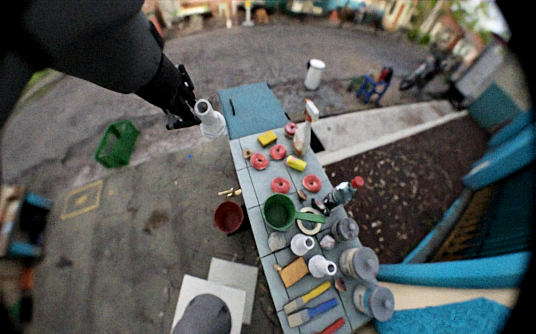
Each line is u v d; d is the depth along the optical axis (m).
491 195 0.740
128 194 1.441
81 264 1.031
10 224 0.692
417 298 0.410
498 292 0.165
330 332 0.400
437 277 0.387
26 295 0.713
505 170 0.708
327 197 0.584
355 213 1.037
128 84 0.134
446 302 0.294
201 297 0.549
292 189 0.676
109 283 1.003
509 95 1.254
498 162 0.771
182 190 1.497
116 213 1.328
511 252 0.273
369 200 1.089
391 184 1.169
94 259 1.079
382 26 7.556
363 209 1.052
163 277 1.097
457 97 2.455
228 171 1.623
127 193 1.446
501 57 1.194
